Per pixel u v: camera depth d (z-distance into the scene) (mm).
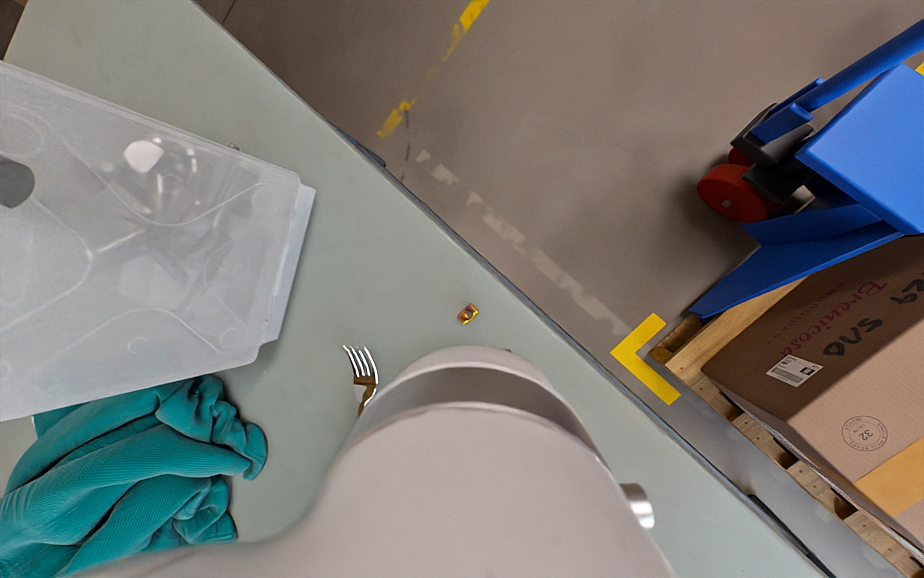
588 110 984
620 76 958
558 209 1020
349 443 73
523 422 64
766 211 760
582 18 975
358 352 318
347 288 317
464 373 82
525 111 1029
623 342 993
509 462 51
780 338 685
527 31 1015
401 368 307
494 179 1064
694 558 253
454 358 124
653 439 256
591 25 970
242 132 338
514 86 1033
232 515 369
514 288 864
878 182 520
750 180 717
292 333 336
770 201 747
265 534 358
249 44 1272
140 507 285
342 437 327
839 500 791
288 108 323
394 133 1142
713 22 894
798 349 629
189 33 348
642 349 981
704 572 252
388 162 1153
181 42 352
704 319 873
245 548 50
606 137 975
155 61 362
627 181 968
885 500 516
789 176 690
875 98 516
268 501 355
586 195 998
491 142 1060
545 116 1015
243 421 353
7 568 252
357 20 1154
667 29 922
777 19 859
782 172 690
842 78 488
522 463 51
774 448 818
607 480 60
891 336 512
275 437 348
